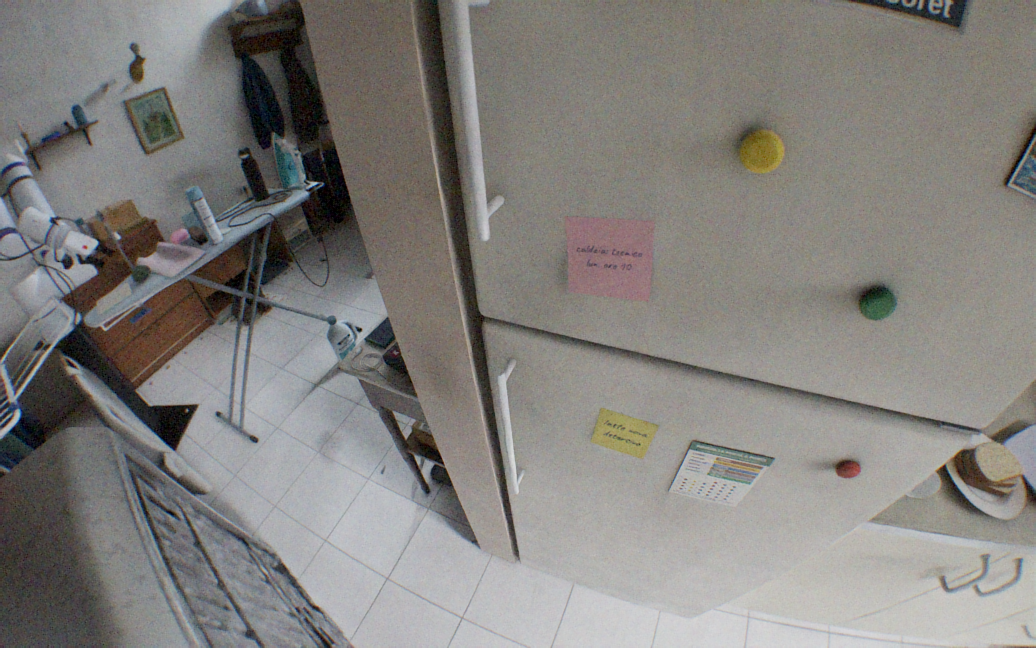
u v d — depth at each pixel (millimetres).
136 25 1600
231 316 2405
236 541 920
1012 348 207
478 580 1168
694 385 385
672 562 709
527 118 285
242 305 1659
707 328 337
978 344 223
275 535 1275
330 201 3344
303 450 1590
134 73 1695
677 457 473
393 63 295
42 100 1267
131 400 1447
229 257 2397
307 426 1694
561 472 619
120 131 1743
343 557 1225
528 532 902
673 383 396
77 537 385
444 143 351
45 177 1401
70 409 1712
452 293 446
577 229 329
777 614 851
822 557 583
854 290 255
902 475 336
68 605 304
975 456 431
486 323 465
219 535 832
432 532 1308
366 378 883
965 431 271
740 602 869
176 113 2049
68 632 276
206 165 2370
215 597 541
